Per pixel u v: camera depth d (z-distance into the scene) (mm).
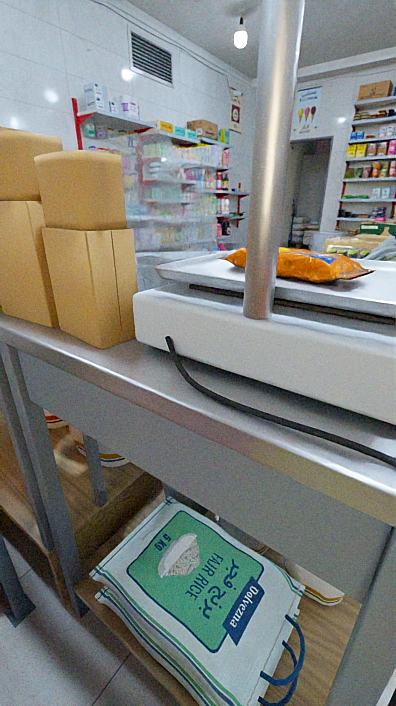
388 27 4003
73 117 3365
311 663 685
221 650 567
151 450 407
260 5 3577
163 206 4718
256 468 309
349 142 5173
